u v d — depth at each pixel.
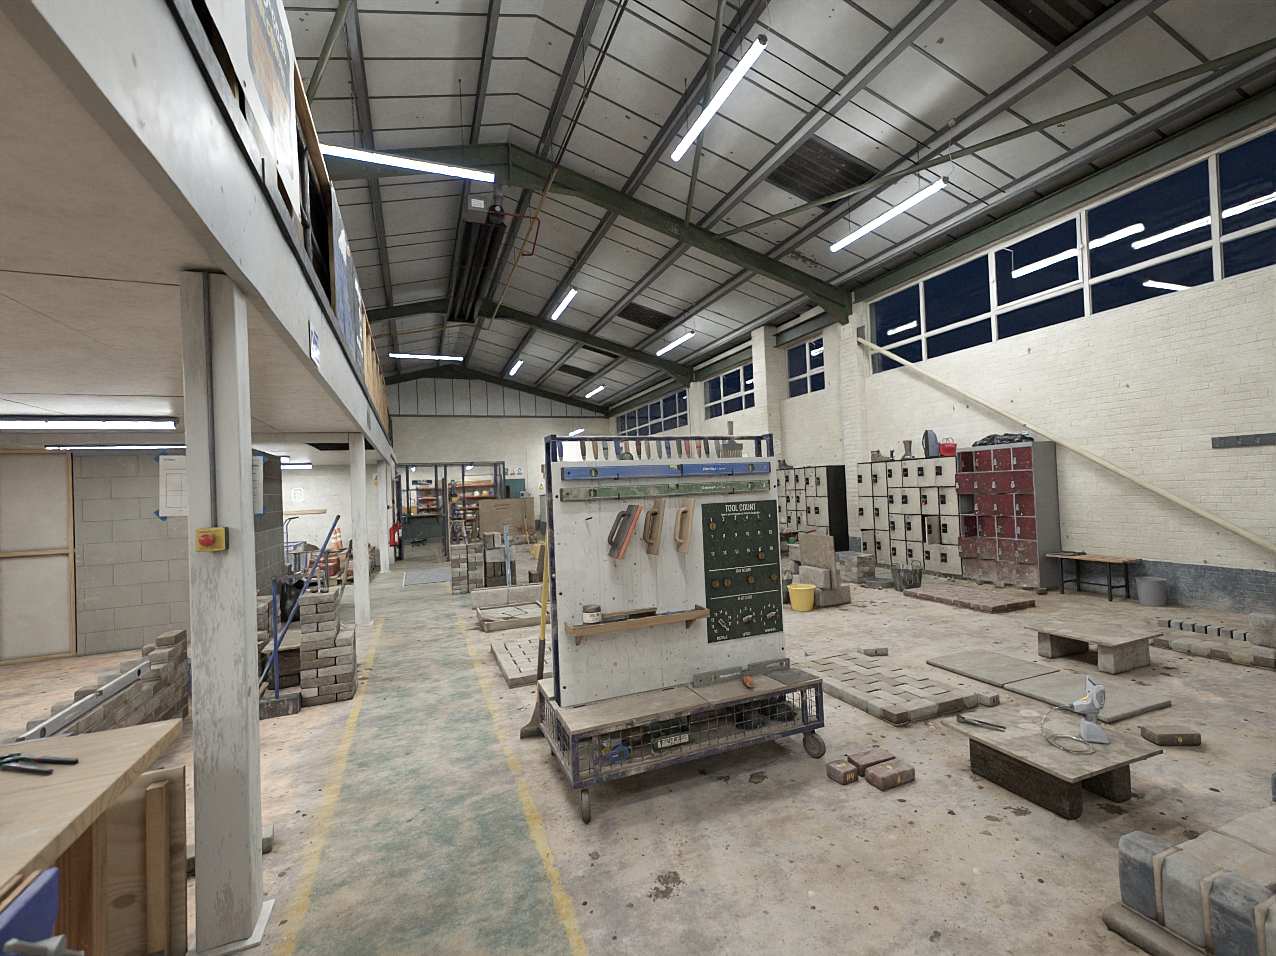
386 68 6.023
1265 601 5.266
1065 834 2.238
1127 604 5.928
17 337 2.530
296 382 3.666
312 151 3.715
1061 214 6.795
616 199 8.294
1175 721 3.189
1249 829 1.993
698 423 15.327
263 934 1.899
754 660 3.090
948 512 7.786
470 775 2.891
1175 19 4.812
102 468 5.817
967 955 1.698
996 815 2.374
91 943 1.400
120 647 5.826
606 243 10.125
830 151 7.000
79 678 4.954
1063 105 5.762
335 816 2.582
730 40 5.634
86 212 1.506
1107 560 6.086
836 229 8.437
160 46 1.296
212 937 1.840
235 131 1.800
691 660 2.945
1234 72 5.101
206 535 1.787
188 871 2.220
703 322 12.729
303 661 3.972
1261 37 4.839
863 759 2.751
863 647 4.564
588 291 12.274
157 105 1.262
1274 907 1.519
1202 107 5.529
